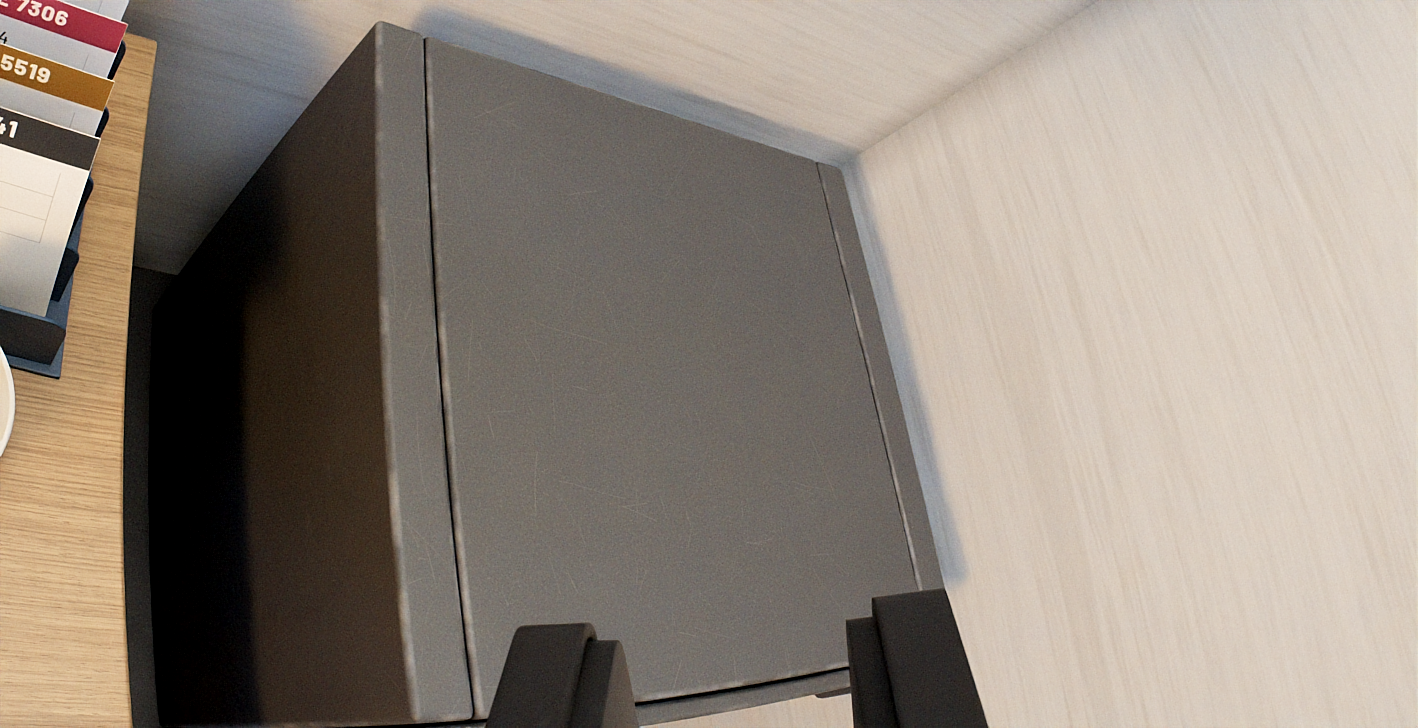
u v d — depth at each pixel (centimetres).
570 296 53.7
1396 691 45.0
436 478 43.1
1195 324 61.8
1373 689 46.0
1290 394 55.7
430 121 53.3
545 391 49.5
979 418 72.4
